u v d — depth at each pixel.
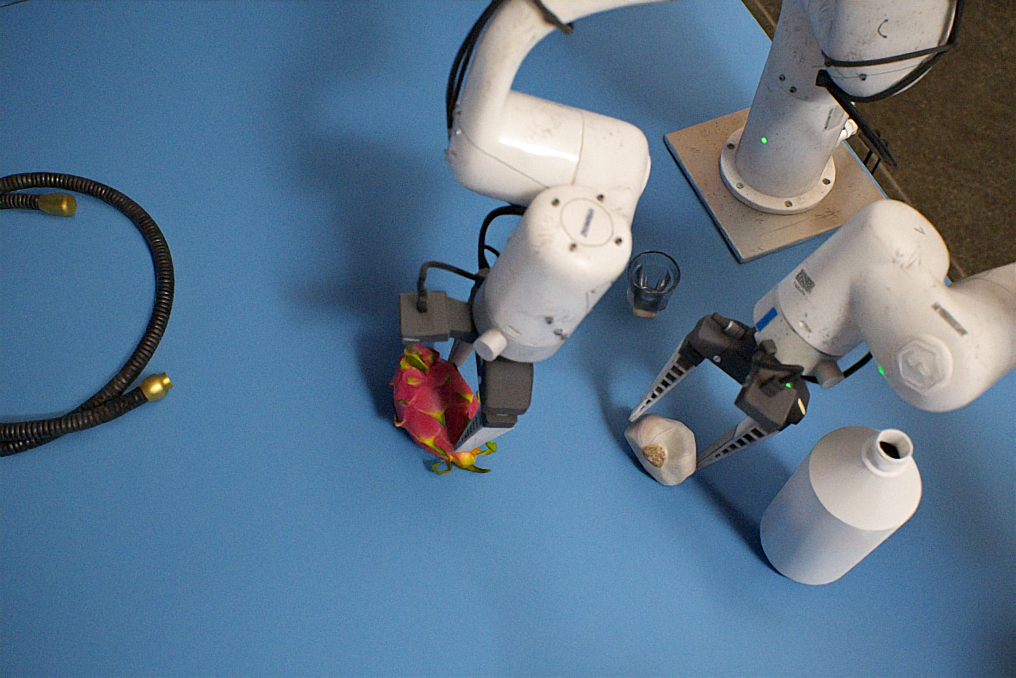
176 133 1.075
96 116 1.086
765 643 0.805
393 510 0.860
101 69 1.122
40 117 1.085
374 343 0.944
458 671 0.792
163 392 0.899
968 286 0.664
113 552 0.839
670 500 0.866
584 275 0.594
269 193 1.034
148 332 0.928
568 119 0.636
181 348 0.940
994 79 2.302
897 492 0.668
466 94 0.625
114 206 1.024
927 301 0.623
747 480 0.876
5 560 0.835
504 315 0.657
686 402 0.915
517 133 0.620
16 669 0.790
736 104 1.102
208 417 0.903
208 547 0.842
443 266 0.700
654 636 0.807
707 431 0.900
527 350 0.680
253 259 0.992
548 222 0.594
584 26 1.163
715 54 1.141
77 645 0.800
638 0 0.568
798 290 0.696
